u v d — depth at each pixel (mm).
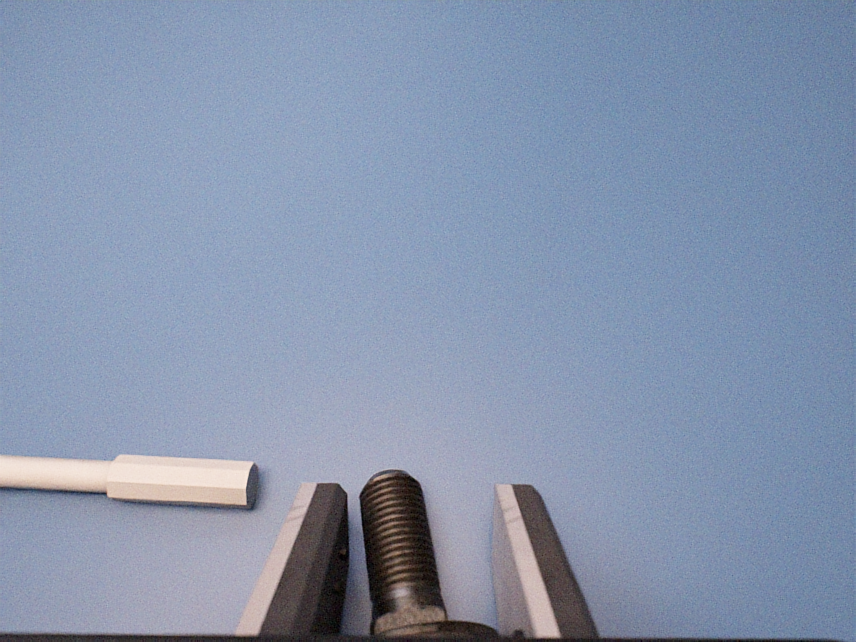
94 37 222
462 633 109
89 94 209
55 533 144
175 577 140
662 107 204
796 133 198
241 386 160
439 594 123
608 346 165
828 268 175
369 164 194
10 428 156
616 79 210
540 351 164
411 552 126
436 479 149
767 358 163
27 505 147
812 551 141
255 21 225
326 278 175
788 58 214
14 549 143
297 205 187
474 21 224
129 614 136
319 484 129
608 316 169
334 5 229
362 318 169
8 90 210
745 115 202
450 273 176
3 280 176
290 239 181
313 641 66
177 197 189
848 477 149
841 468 150
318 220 184
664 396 158
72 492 148
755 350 164
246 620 86
